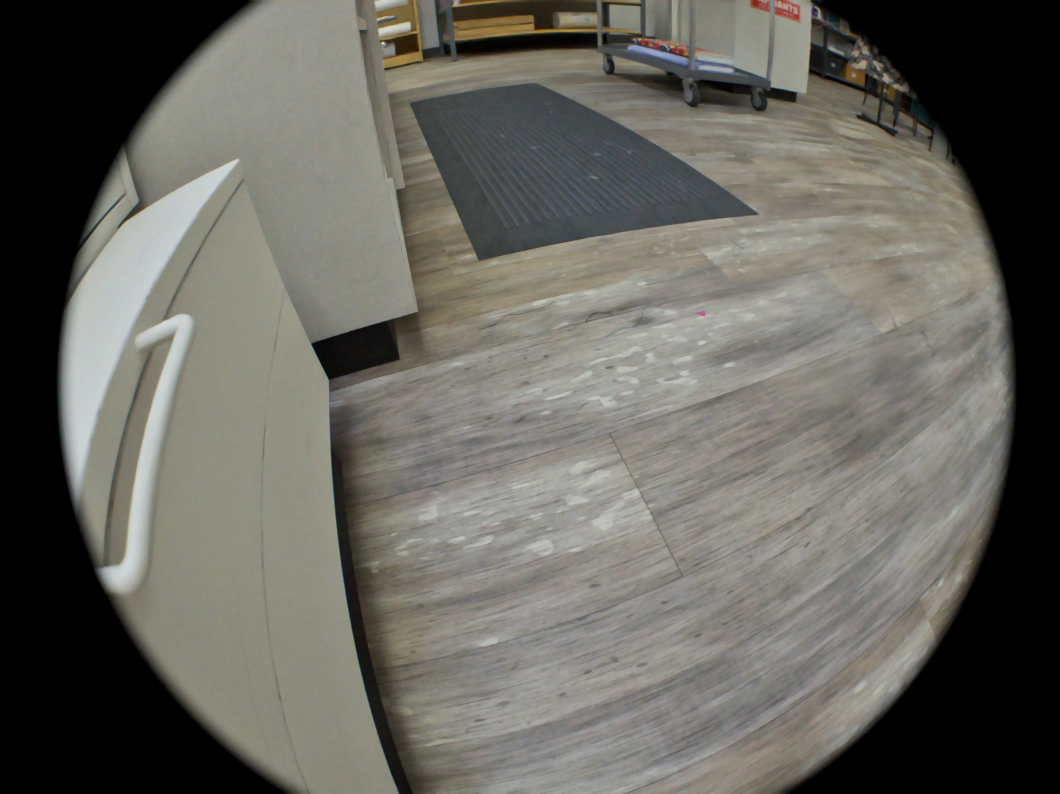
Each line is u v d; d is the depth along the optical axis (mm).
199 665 100
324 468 345
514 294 675
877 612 322
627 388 544
